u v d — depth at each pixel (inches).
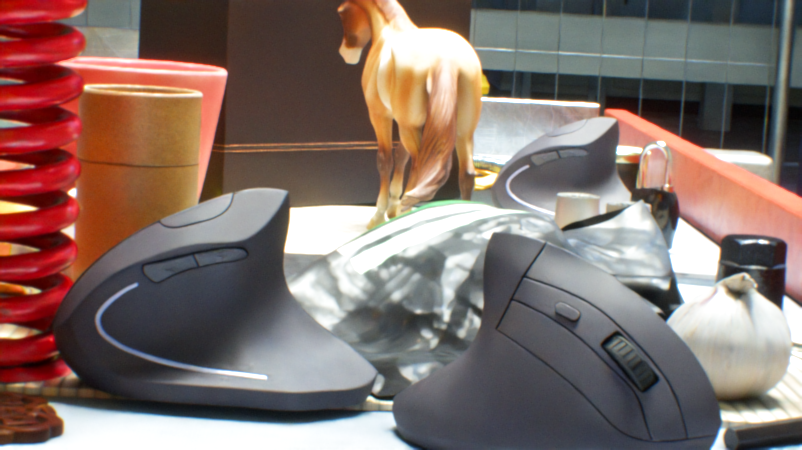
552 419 25.18
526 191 50.77
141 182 30.51
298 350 28.48
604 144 50.31
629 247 37.33
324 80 51.41
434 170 41.84
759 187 47.23
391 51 44.22
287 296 28.93
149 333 27.99
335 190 52.18
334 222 48.71
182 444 25.98
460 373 26.21
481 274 32.71
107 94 30.40
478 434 25.63
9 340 28.55
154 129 30.44
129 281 27.94
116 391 27.90
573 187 50.35
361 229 47.69
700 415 25.24
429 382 26.76
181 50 49.85
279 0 49.92
